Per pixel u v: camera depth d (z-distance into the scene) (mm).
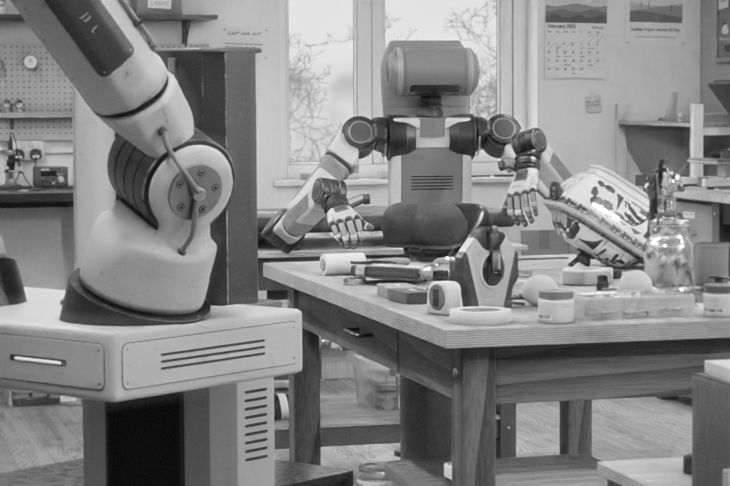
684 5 9749
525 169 5406
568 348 3986
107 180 2621
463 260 4113
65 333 2374
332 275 4997
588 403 5506
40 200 8417
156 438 2712
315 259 6598
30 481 4598
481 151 9720
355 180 9379
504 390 3959
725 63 9519
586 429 5509
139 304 2396
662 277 4436
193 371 2424
